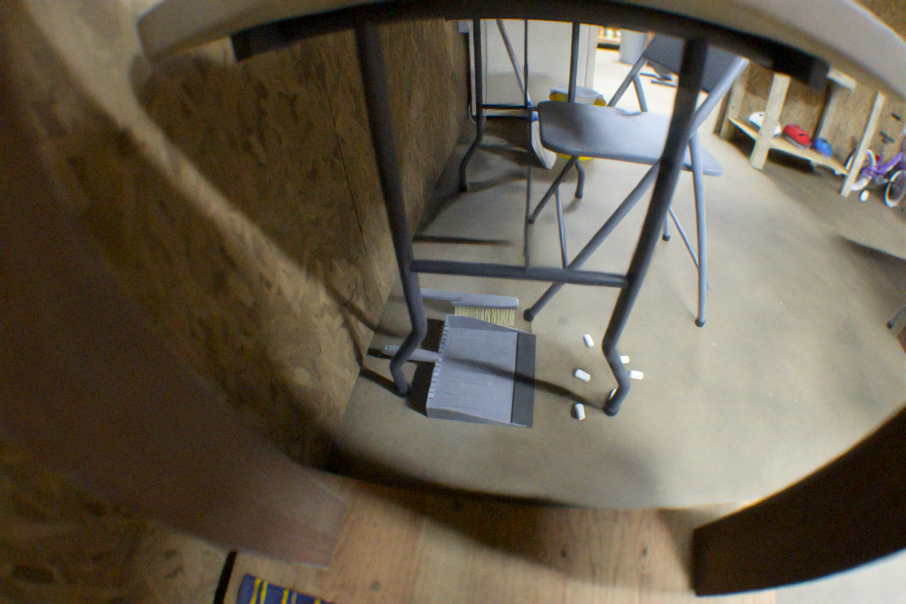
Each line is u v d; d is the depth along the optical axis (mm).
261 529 210
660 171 322
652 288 936
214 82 280
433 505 368
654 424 660
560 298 927
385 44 701
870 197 1549
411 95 941
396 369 670
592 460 624
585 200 1272
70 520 131
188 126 264
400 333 871
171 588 219
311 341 569
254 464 212
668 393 707
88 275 93
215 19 139
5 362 52
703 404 676
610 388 732
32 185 59
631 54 3953
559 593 288
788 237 1111
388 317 909
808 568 127
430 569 316
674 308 880
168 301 275
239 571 295
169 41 145
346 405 716
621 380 588
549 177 1407
